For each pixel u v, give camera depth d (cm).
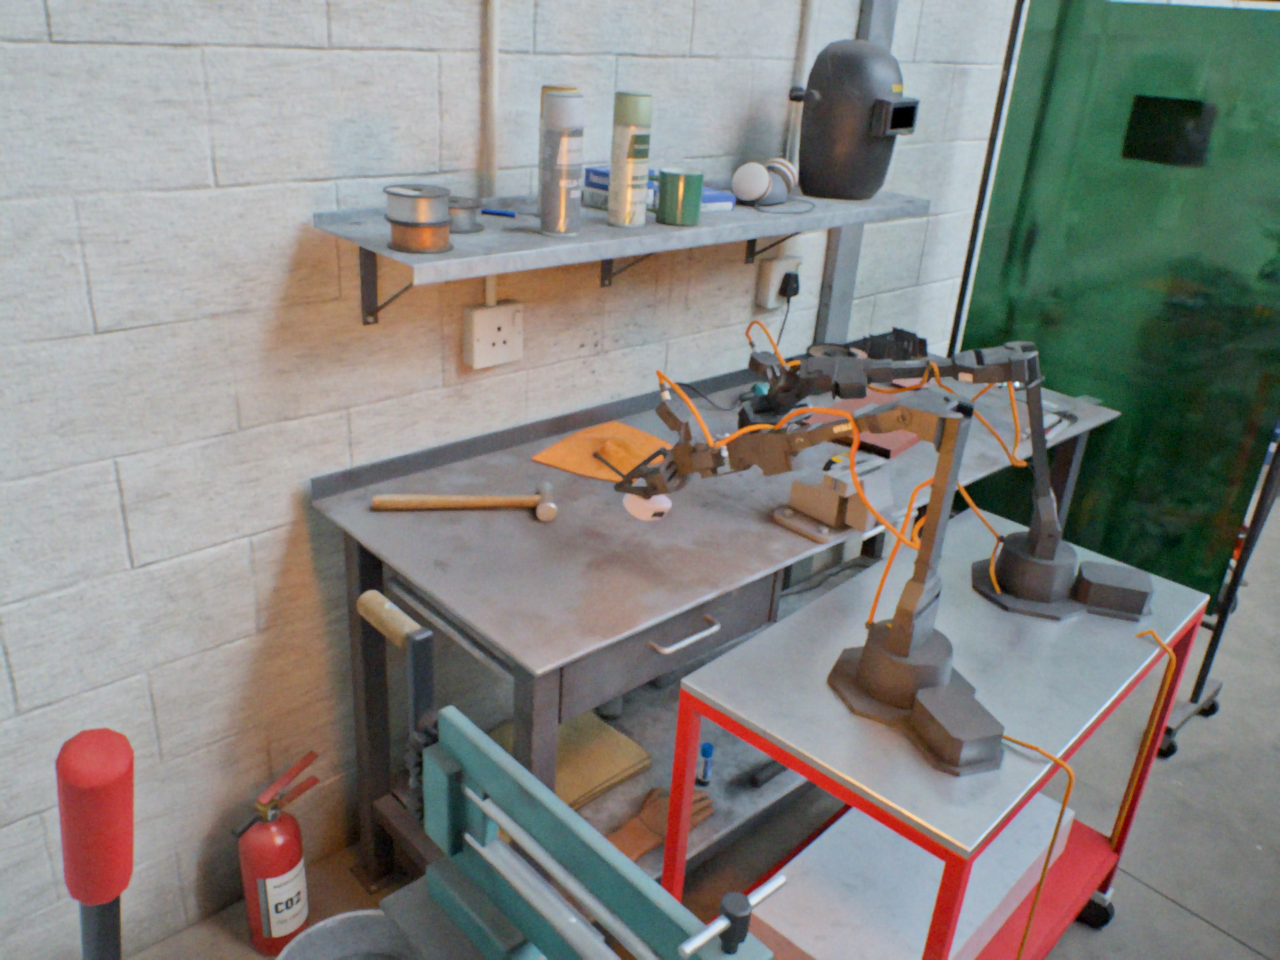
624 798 214.8
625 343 232.1
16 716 168.3
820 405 249.1
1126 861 239.4
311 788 215.3
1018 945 187.7
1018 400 262.0
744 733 149.4
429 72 177.8
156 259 158.1
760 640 166.5
